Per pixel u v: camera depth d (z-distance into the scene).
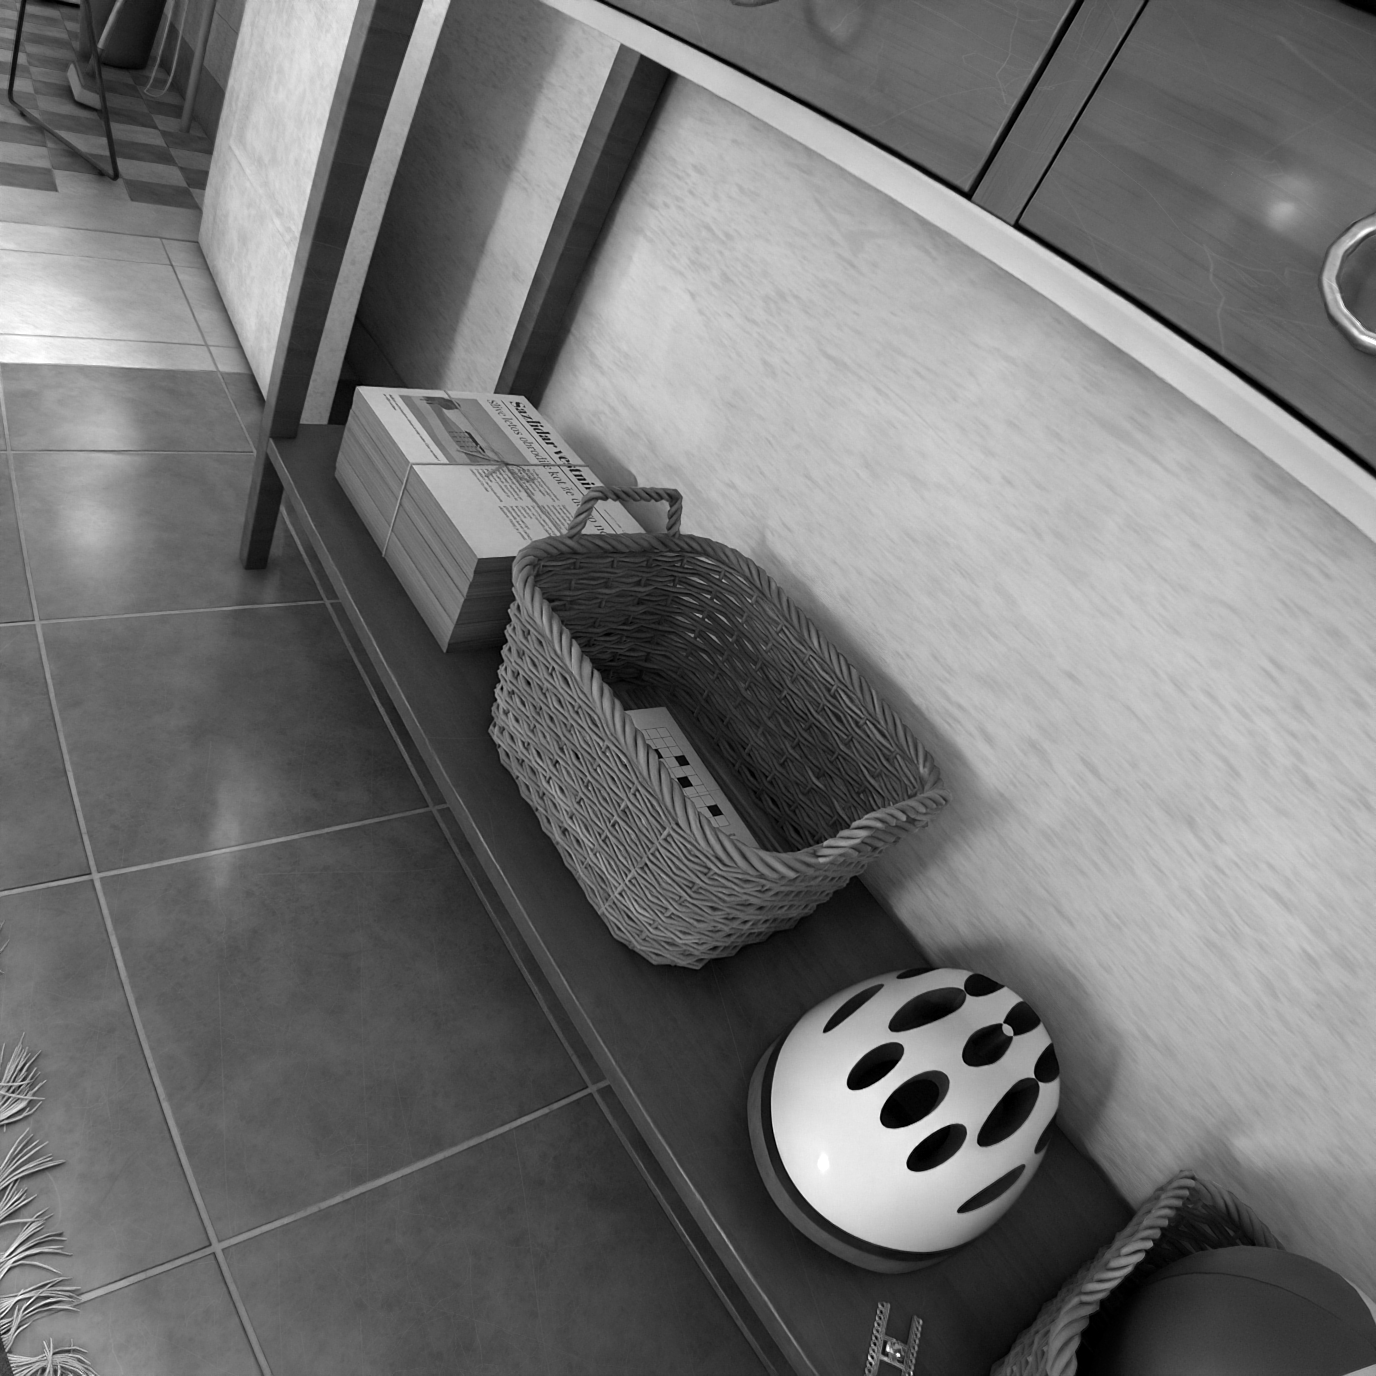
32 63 2.185
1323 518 0.554
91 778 0.789
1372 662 0.539
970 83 0.349
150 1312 0.510
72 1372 0.463
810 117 0.412
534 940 0.662
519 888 0.684
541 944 0.656
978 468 0.740
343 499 0.955
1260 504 0.583
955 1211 0.521
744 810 0.841
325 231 0.854
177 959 0.705
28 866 0.699
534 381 1.141
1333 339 0.267
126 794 0.794
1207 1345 0.424
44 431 1.107
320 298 0.902
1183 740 0.637
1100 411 0.660
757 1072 0.630
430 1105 0.710
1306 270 0.270
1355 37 0.246
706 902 0.616
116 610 0.948
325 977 0.755
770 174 0.864
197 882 0.765
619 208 1.030
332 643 1.061
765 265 0.881
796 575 0.892
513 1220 0.666
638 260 1.014
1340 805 0.559
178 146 2.099
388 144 1.047
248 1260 0.563
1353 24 0.246
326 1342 0.545
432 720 0.775
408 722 0.777
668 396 0.999
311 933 0.780
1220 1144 0.627
